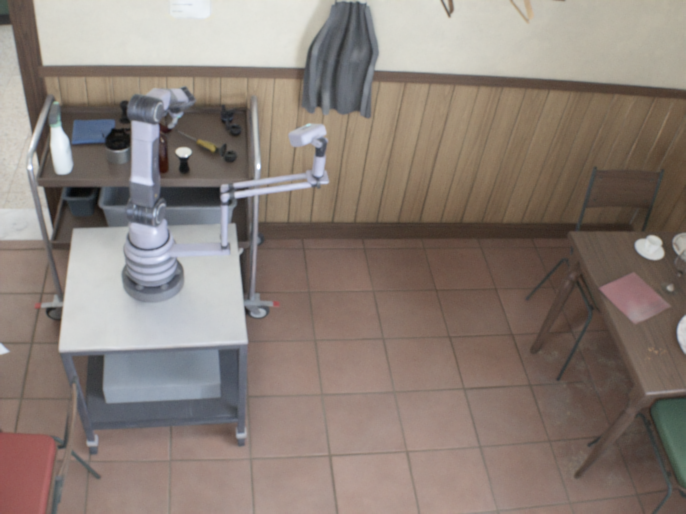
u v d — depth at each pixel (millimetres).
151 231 2209
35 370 2936
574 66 3087
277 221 3592
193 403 2661
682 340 2406
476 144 3364
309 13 2782
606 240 2780
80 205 2892
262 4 2731
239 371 2419
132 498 2573
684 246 2796
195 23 2758
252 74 2938
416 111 3189
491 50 2990
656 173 3063
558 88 3144
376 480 2738
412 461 2815
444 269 3630
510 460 2854
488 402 3060
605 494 2767
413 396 3047
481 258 3716
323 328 3274
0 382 2869
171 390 2611
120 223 2860
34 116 2965
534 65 3065
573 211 3766
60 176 2611
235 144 2854
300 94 3062
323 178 2181
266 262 3541
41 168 2601
